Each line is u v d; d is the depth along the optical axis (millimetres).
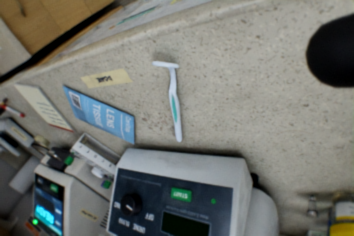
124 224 315
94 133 439
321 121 187
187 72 207
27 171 1092
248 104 208
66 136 544
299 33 137
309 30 133
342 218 230
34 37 735
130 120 320
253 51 163
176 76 217
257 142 250
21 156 1159
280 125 213
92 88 301
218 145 288
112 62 239
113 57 232
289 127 210
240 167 255
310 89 167
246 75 183
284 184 302
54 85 342
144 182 318
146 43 198
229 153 293
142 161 343
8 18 643
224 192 245
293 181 286
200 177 270
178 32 176
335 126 184
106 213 592
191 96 232
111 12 1020
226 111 229
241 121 232
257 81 183
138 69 231
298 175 270
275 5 130
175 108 244
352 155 202
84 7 934
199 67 196
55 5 805
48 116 459
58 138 597
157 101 264
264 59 164
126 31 228
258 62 168
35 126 610
